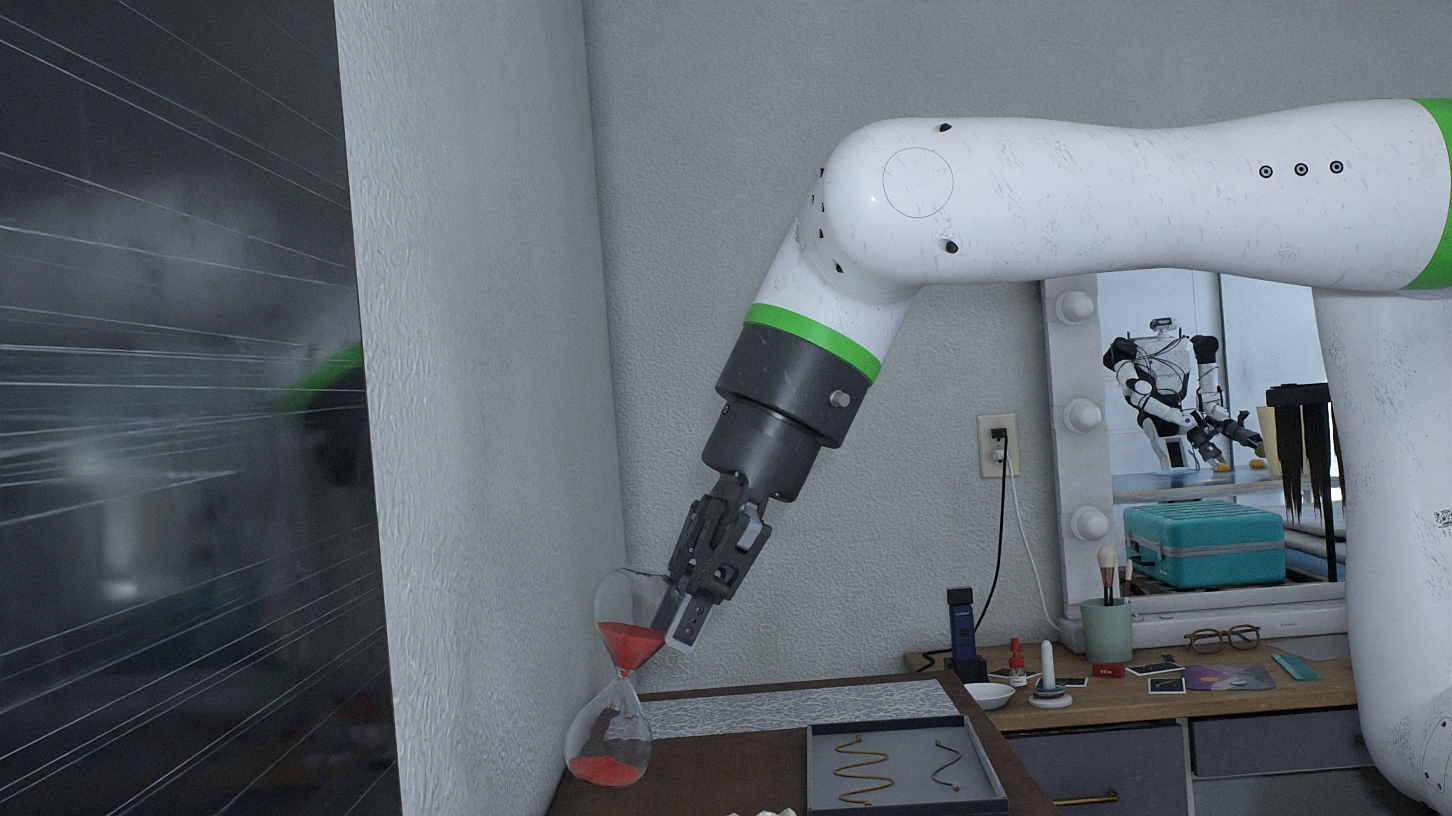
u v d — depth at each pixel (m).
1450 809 0.965
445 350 1.015
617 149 2.354
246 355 0.299
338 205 0.379
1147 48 2.349
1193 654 2.180
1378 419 1.021
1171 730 1.906
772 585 2.371
